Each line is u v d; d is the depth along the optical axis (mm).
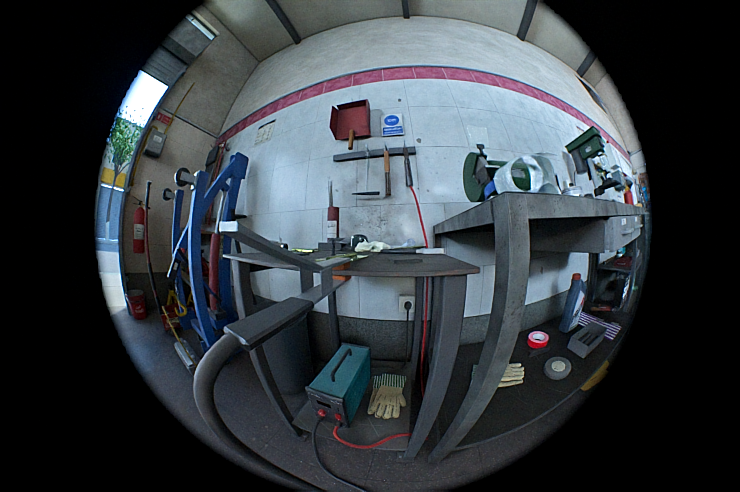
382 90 911
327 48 1170
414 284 754
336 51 1119
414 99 857
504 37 740
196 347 438
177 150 808
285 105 1095
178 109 613
